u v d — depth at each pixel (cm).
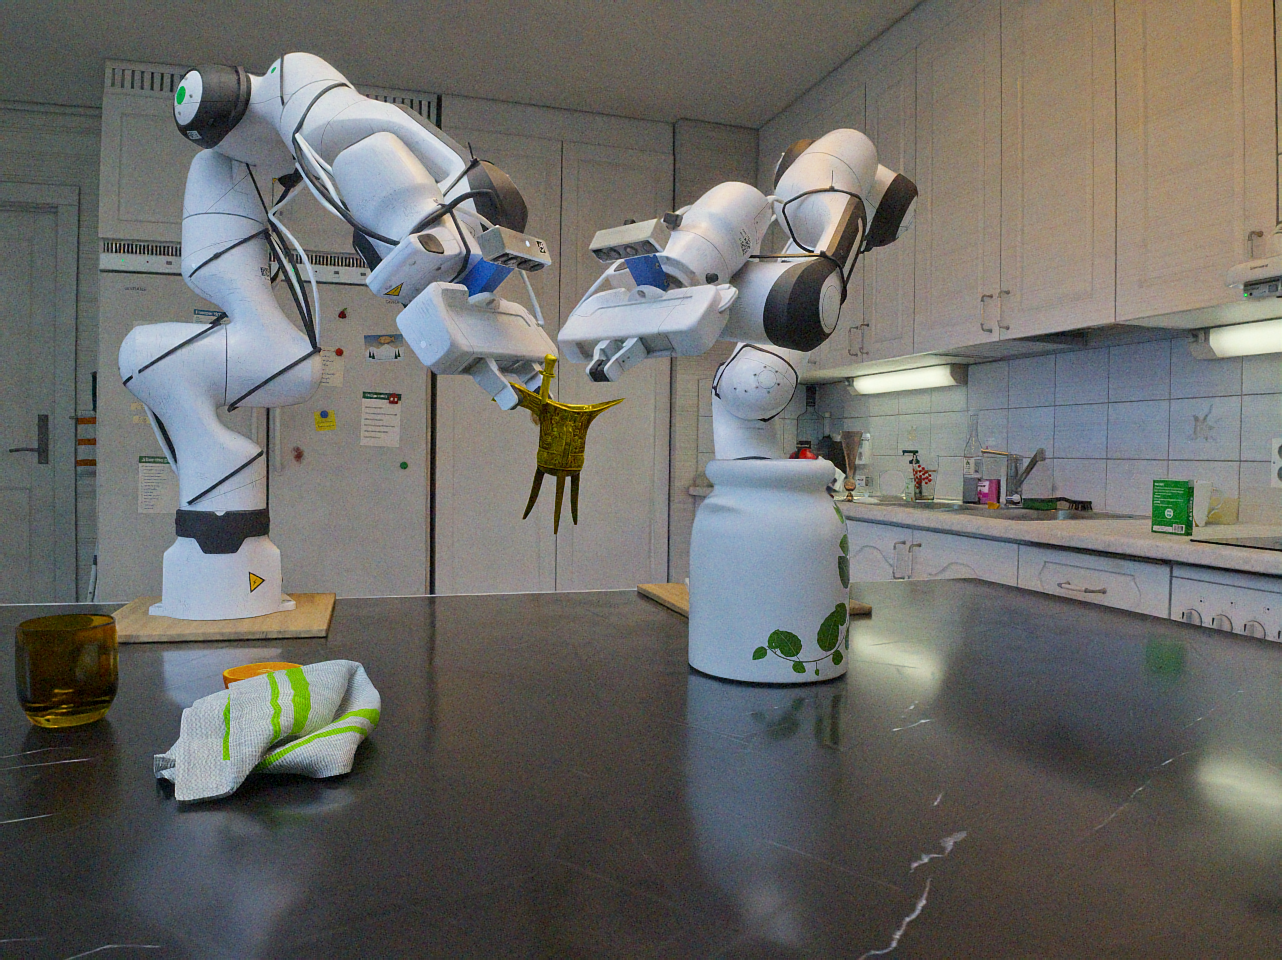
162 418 111.8
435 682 88.4
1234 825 54.4
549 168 365.5
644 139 379.1
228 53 313.1
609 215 374.2
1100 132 203.5
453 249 80.8
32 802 55.0
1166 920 43.0
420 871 48.2
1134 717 78.5
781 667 89.3
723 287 88.1
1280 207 161.2
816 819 56.2
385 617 122.1
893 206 124.9
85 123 362.6
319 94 99.7
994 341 240.8
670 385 387.0
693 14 284.7
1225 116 171.8
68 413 363.8
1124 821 55.5
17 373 364.8
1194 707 81.5
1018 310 231.6
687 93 349.8
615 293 94.6
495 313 85.6
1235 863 49.1
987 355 279.1
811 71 326.4
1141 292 193.0
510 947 40.8
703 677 92.4
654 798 59.5
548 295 367.2
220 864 48.0
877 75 294.8
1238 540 153.3
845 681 91.3
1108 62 200.5
